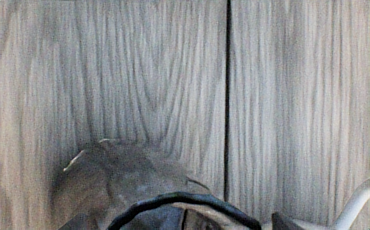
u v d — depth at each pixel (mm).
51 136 446
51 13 445
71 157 448
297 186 472
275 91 469
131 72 453
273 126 469
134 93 454
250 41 465
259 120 467
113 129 452
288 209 471
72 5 447
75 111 448
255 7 465
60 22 446
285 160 471
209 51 461
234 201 465
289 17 469
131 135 454
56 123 446
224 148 466
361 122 479
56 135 446
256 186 468
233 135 465
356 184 479
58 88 446
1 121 441
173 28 457
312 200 474
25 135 443
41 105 445
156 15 455
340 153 477
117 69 452
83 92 449
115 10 451
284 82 469
